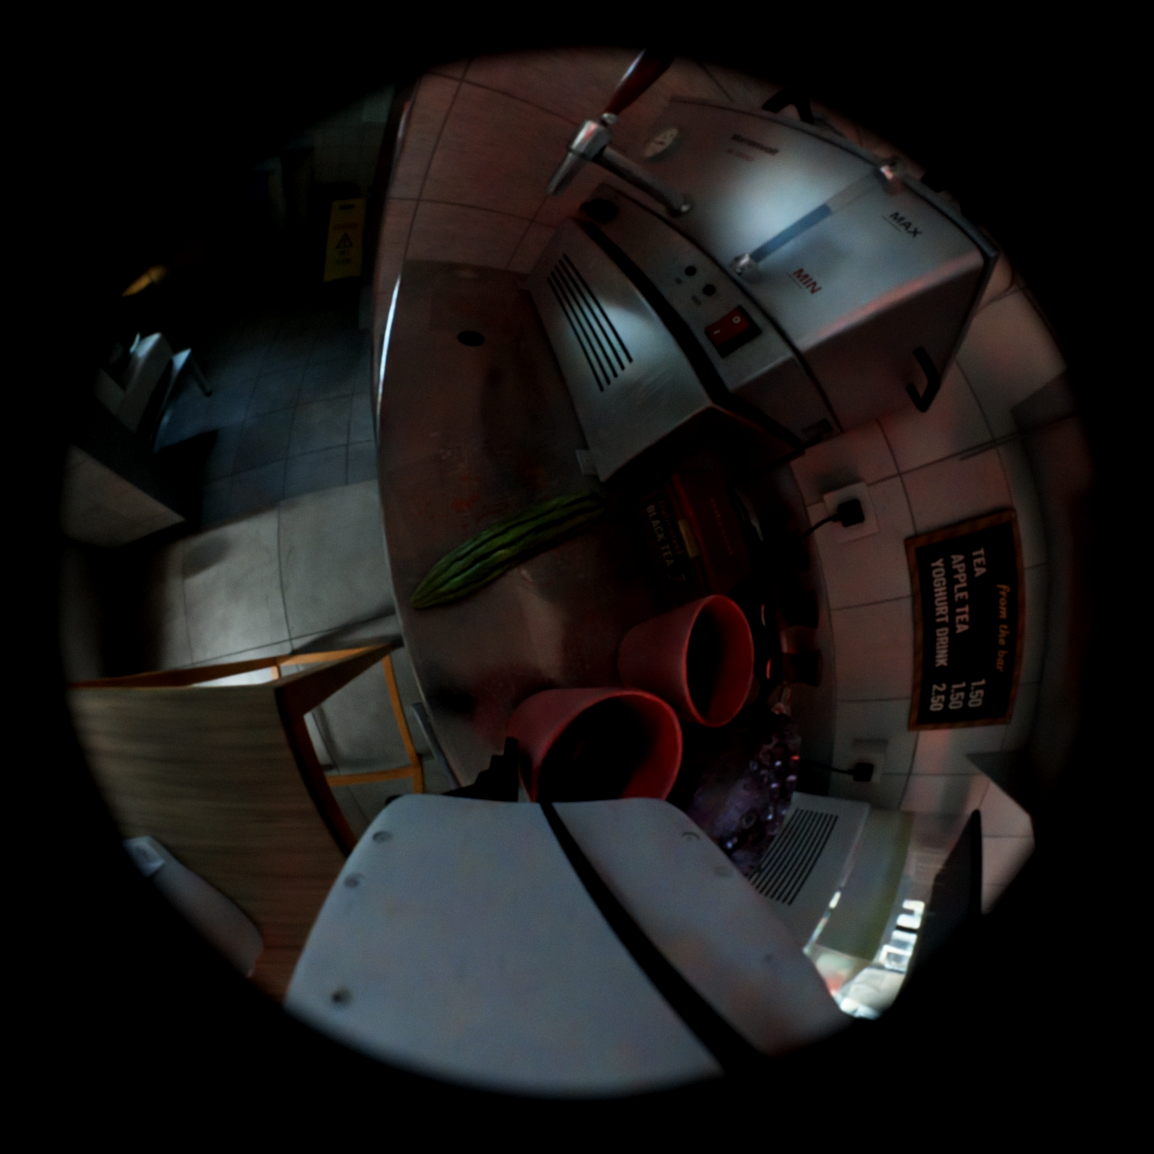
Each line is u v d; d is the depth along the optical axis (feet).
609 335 0.755
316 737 2.070
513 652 0.729
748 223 0.268
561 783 0.331
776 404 0.621
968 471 0.460
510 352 0.910
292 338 2.205
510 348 0.914
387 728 2.603
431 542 0.673
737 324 0.437
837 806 0.974
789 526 1.450
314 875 0.229
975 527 0.469
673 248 0.462
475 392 0.806
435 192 0.417
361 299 2.356
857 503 0.949
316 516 2.573
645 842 0.174
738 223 0.285
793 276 0.286
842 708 1.261
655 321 0.604
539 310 1.022
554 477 0.898
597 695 0.478
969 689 0.480
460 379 0.784
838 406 0.628
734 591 1.306
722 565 0.866
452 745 0.593
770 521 1.552
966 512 0.519
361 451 2.979
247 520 1.973
